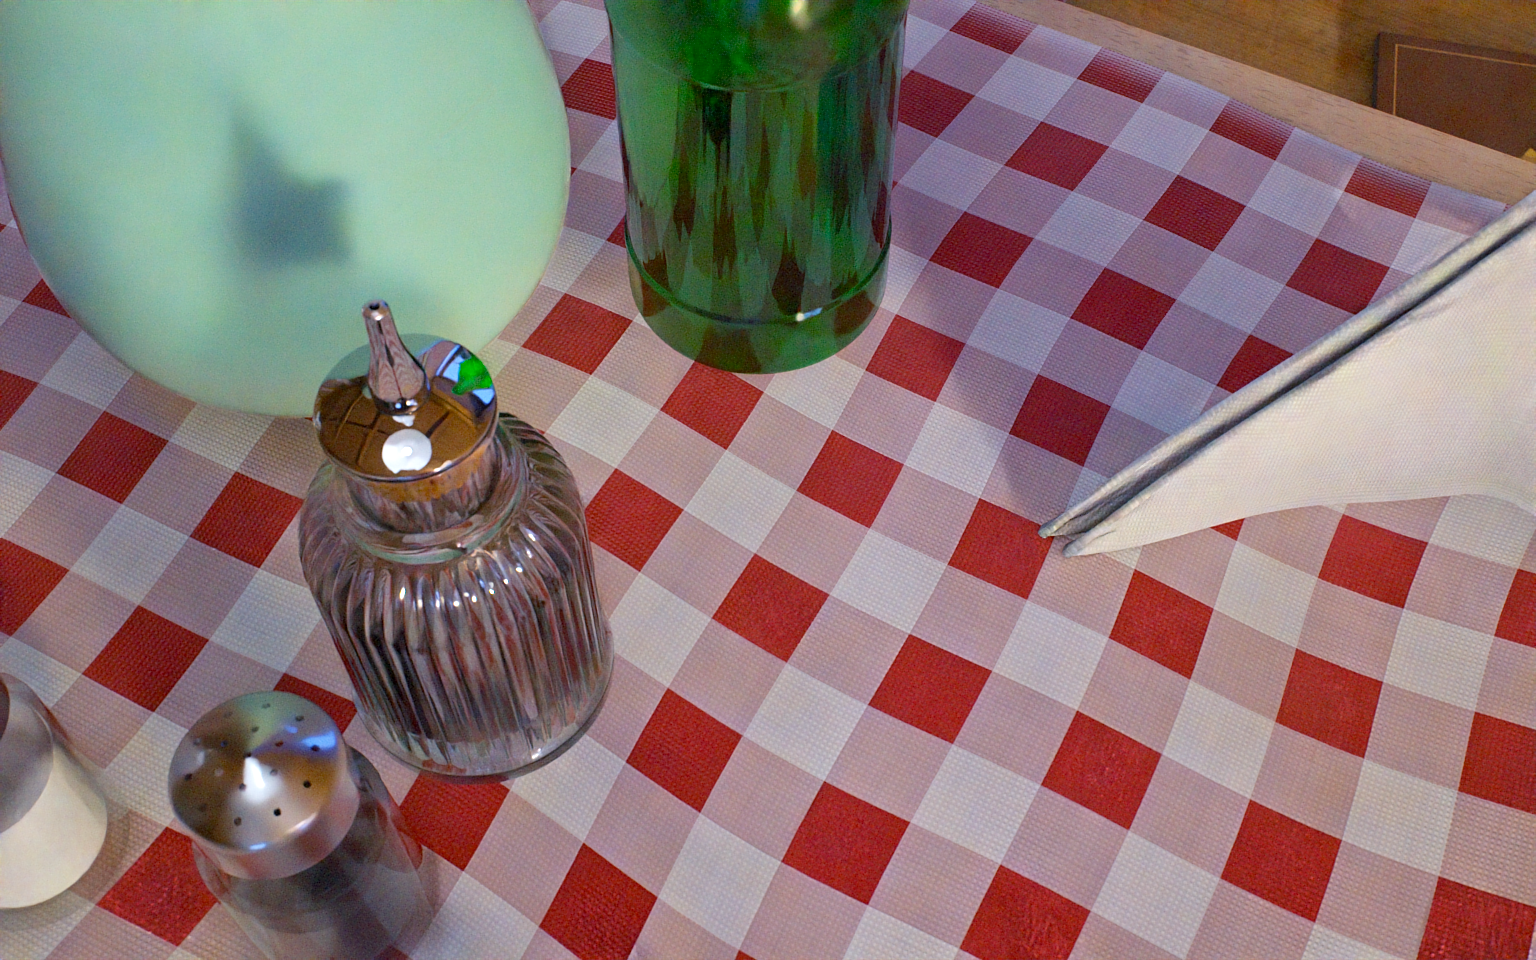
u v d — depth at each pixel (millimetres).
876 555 428
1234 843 386
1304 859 384
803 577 424
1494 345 396
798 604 420
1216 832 387
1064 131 512
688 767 395
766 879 380
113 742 398
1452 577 426
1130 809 390
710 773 395
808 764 396
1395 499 438
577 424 451
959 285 478
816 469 443
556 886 379
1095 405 455
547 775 394
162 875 380
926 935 373
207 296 372
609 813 389
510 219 398
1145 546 430
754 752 398
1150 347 466
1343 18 982
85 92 342
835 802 391
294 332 381
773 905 377
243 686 407
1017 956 371
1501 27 979
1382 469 428
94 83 340
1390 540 432
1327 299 476
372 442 309
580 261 483
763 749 398
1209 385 459
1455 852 385
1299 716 404
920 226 491
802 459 445
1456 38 973
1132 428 451
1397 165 506
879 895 378
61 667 409
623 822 388
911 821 388
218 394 402
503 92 384
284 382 395
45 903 376
